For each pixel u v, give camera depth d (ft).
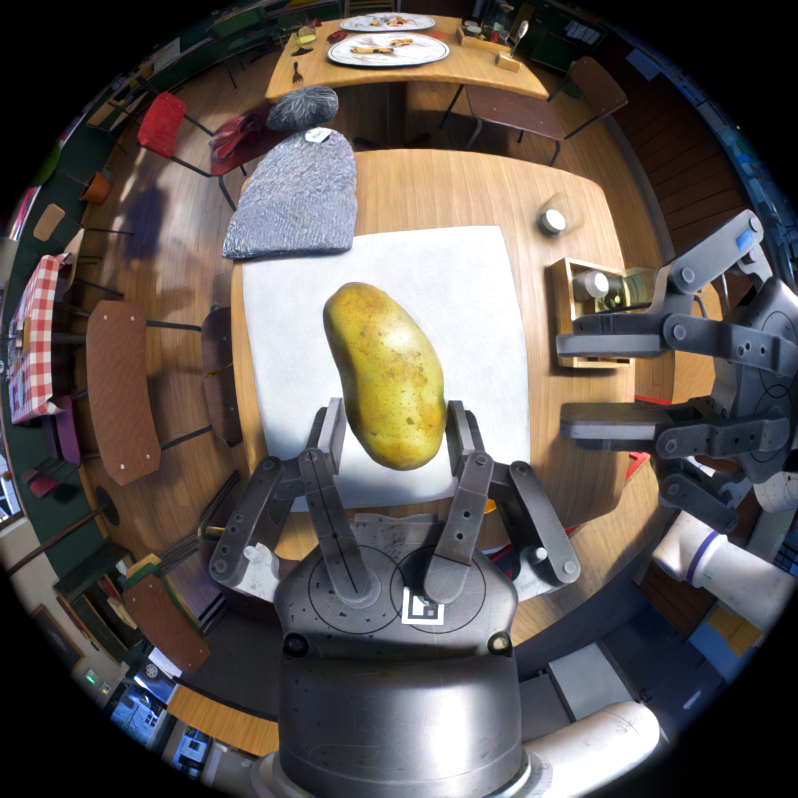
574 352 0.252
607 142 3.043
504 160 1.059
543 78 2.669
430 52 0.822
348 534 0.265
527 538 0.306
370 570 0.249
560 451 1.292
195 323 3.408
